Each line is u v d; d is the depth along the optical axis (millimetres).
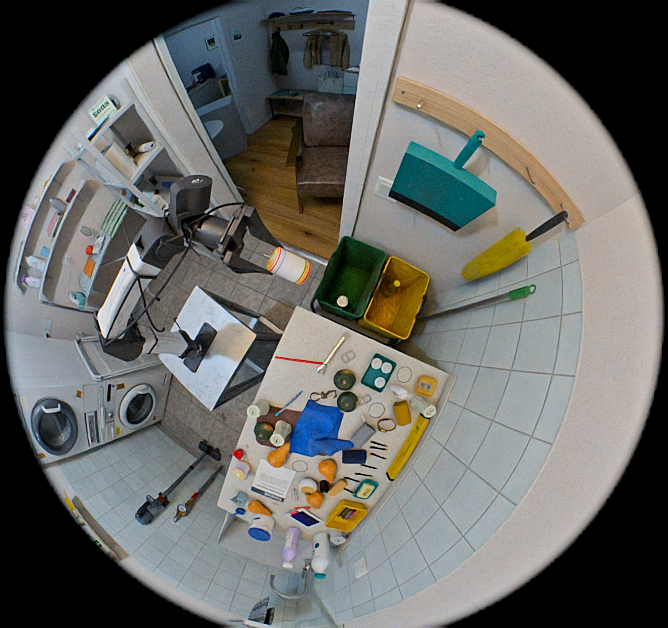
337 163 1311
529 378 338
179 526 529
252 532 477
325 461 623
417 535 330
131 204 800
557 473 122
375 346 713
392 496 587
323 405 676
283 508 608
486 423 414
